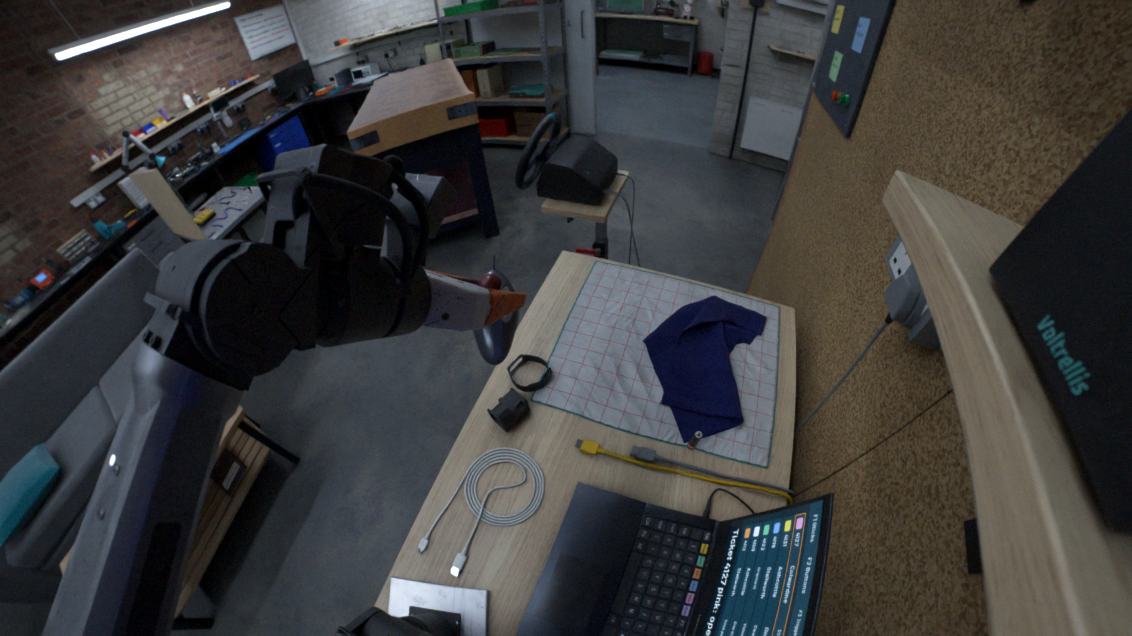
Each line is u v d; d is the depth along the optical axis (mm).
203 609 842
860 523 333
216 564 968
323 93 2862
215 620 826
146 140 1791
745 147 2537
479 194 1887
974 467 64
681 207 2263
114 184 1658
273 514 1145
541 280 1893
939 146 290
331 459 1321
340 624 910
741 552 383
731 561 392
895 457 312
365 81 2564
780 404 603
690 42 4546
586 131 2985
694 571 434
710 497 506
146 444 81
